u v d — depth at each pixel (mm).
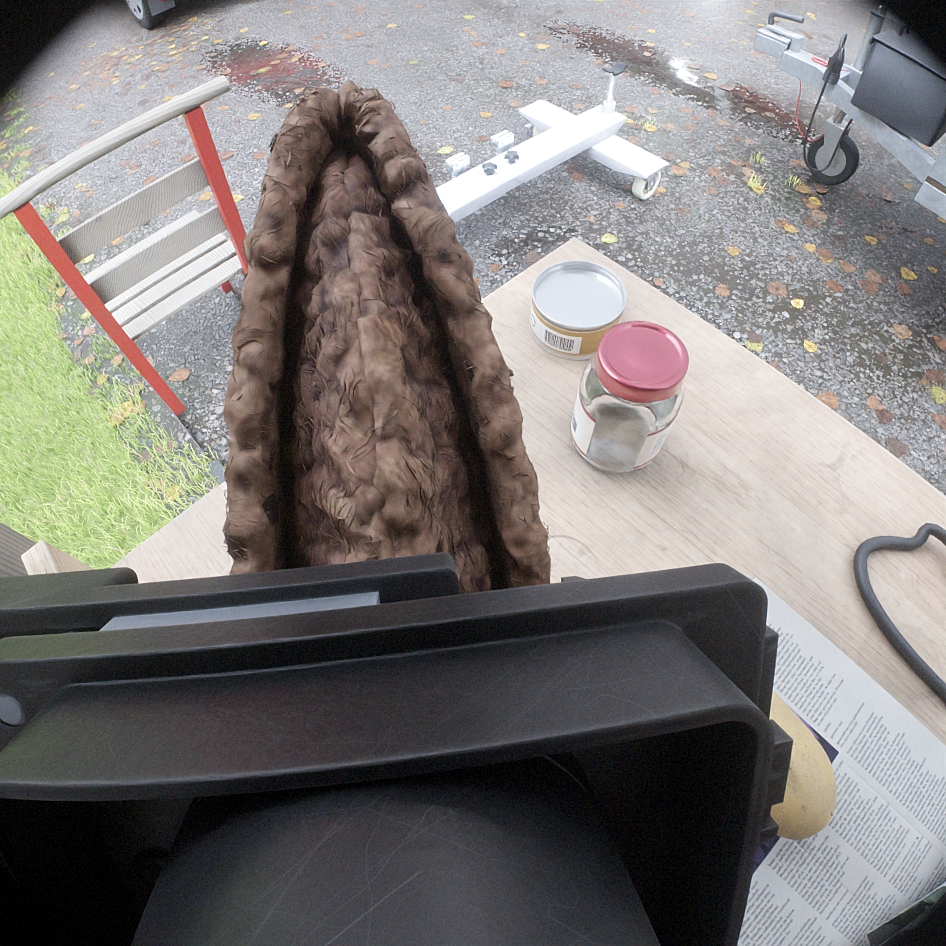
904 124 1364
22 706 59
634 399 357
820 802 276
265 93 2354
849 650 365
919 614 375
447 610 66
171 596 75
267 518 125
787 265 1708
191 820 52
